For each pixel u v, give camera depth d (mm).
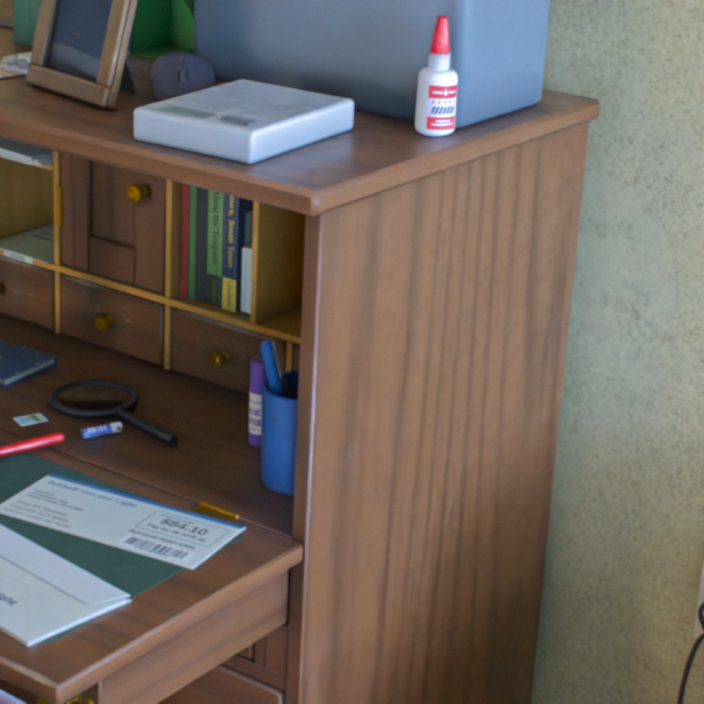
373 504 1671
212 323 1905
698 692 1999
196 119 1534
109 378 1935
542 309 1860
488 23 1661
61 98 1712
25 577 1498
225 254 1888
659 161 1847
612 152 1876
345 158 1550
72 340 2038
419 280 1636
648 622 2013
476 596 1904
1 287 2086
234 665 1690
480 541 1878
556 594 2079
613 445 1976
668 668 2015
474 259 1712
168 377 1945
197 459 1747
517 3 1696
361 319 1570
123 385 1895
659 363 1913
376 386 1621
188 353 1938
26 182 2119
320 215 1478
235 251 1879
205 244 1901
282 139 1545
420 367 1679
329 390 1556
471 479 1824
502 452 1868
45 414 1834
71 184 1977
